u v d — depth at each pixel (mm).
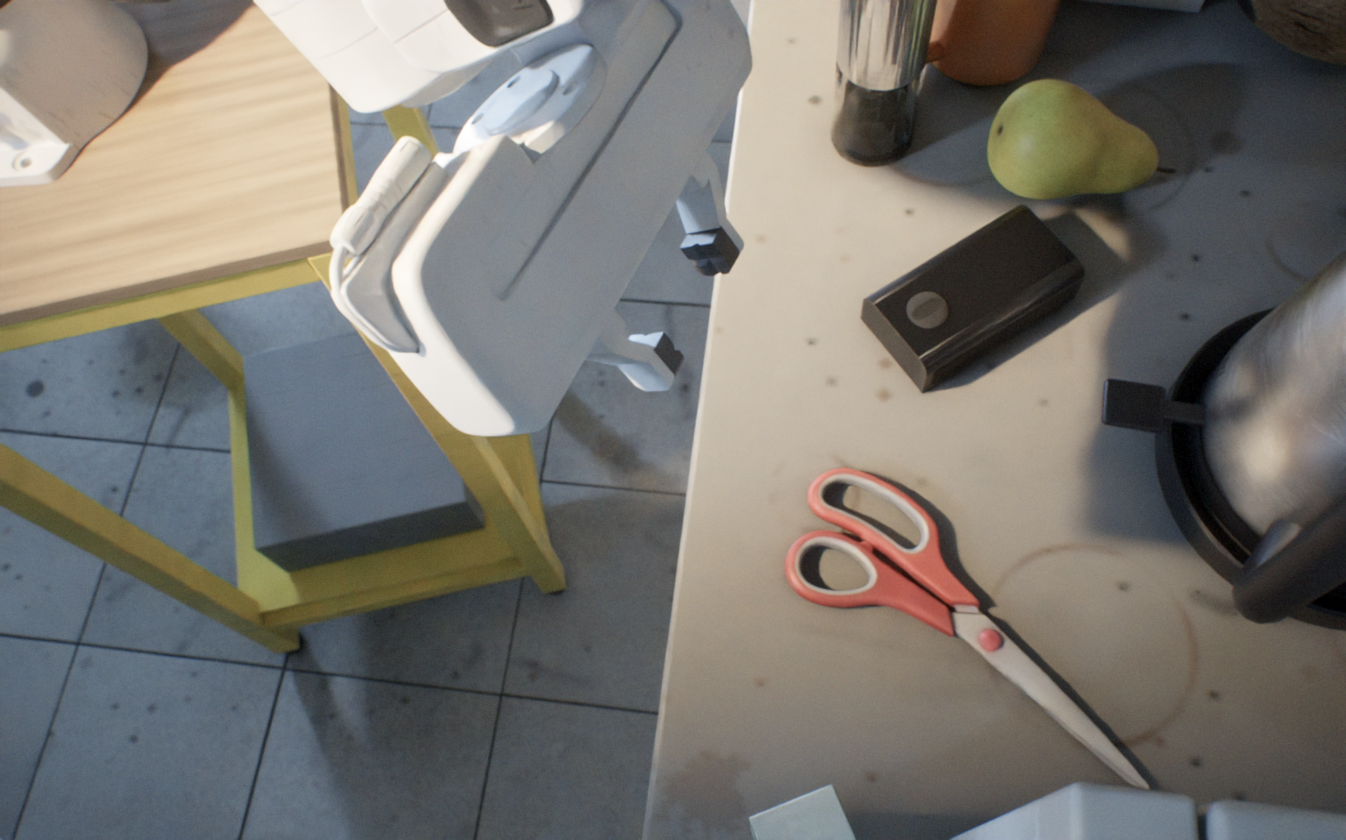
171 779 1482
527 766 1447
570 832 1410
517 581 1547
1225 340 604
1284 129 677
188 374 1727
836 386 636
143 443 1689
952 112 704
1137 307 639
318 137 766
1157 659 561
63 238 752
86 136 779
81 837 1462
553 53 409
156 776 1485
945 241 667
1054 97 620
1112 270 649
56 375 1749
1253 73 695
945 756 551
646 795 1419
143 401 1716
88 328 770
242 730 1499
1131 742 546
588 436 1625
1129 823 294
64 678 1551
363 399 1398
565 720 1466
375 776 1459
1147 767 541
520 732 1465
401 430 1376
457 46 328
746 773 557
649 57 419
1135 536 586
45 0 719
